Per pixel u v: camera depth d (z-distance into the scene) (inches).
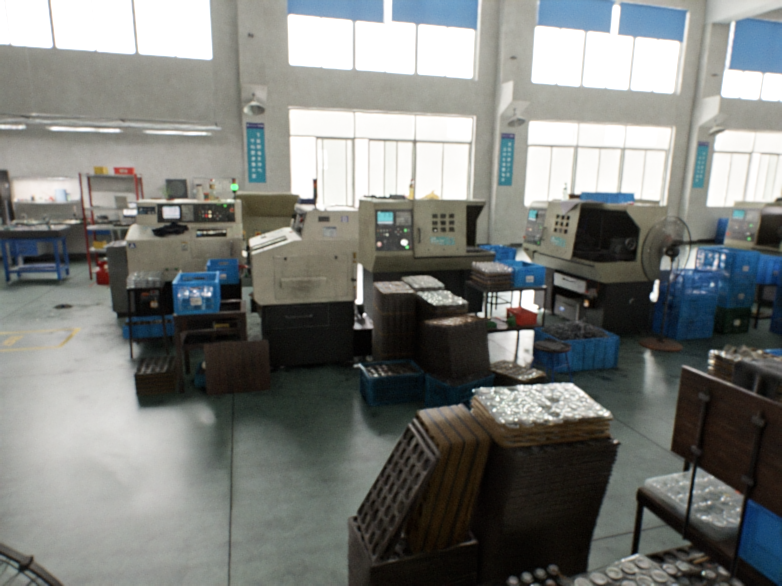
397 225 231.52
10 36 393.26
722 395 57.53
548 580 69.50
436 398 150.73
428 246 235.72
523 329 201.63
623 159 560.59
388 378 154.13
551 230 246.40
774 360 98.46
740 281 230.07
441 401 149.01
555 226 243.54
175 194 421.87
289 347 181.30
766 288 291.41
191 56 430.00
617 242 226.15
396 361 167.28
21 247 394.45
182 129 397.57
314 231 174.14
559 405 72.56
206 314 159.41
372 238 232.75
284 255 173.07
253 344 164.52
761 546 54.95
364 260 249.97
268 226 334.32
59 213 420.97
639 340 221.25
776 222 288.90
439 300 163.78
